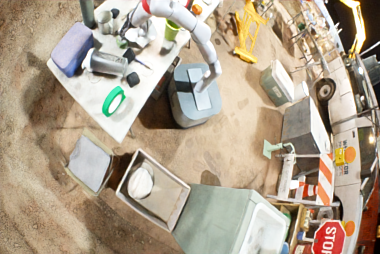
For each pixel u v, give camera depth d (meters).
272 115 2.229
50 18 0.609
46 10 0.543
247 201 0.615
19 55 0.456
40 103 0.770
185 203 1.196
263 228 0.750
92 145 0.784
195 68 1.375
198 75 1.359
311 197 2.493
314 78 4.197
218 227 0.685
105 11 0.580
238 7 2.613
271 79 2.028
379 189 1.296
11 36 0.327
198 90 1.292
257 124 2.012
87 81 0.563
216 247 0.608
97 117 0.559
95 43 0.607
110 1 0.683
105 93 0.593
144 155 1.124
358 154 1.732
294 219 1.475
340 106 2.674
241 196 0.669
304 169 2.159
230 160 1.688
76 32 0.484
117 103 0.585
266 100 2.234
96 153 0.778
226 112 1.804
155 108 1.447
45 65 0.728
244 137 1.851
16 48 0.409
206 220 0.811
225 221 0.668
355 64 4.193
